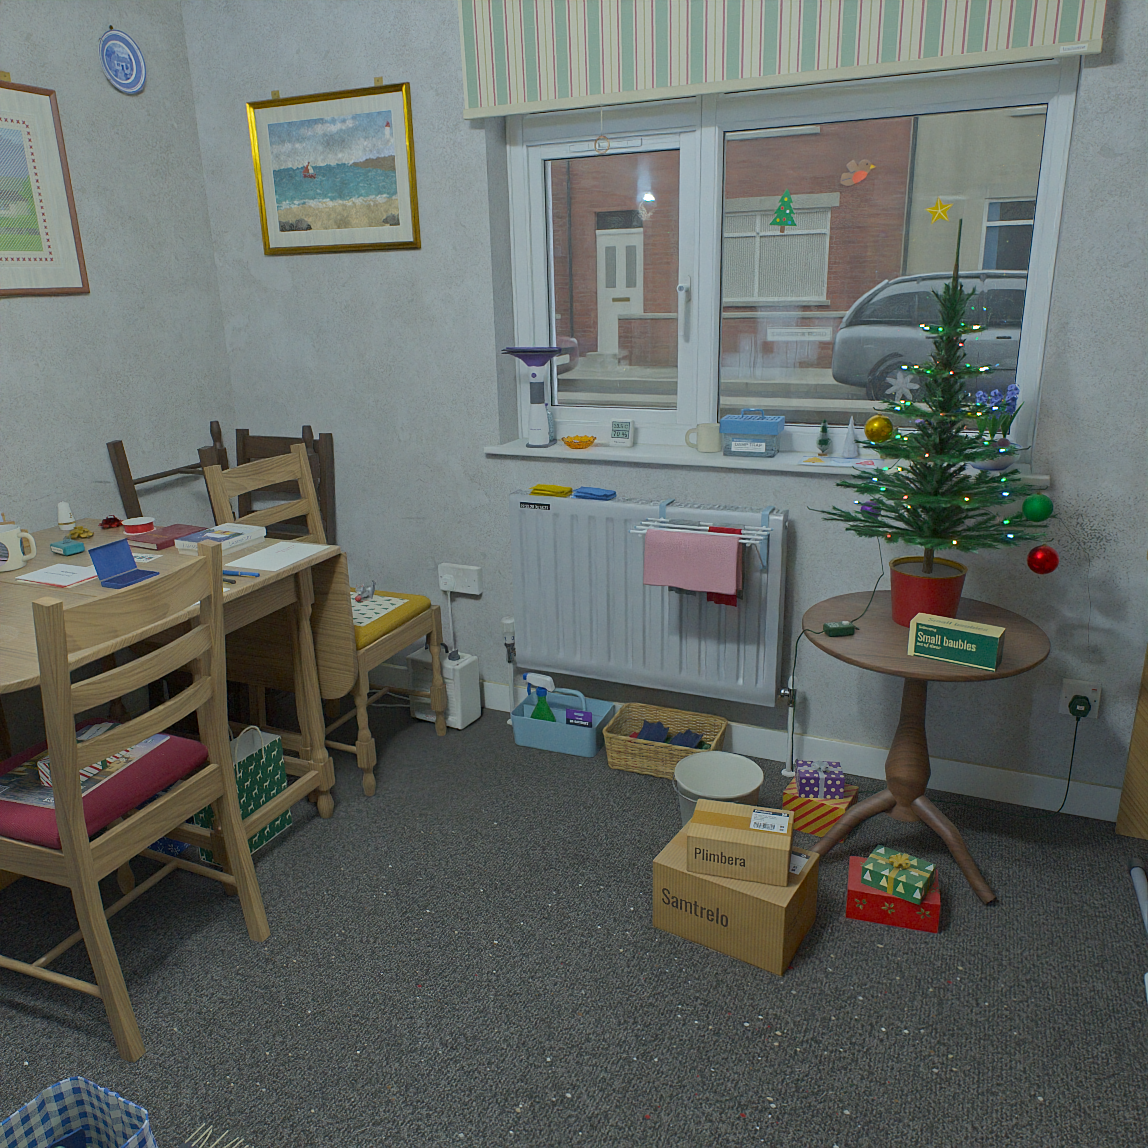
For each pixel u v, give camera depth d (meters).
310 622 2.429
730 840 1.900
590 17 2.288
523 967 1.932
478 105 2.474
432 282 2.748
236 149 2.894
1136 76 1.941
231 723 2.622
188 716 2.845
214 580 1.775
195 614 1.898
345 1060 1.714
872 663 1.899
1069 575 2.267
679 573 2.351
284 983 1.906
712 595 2.446
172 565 2.186
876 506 2.188
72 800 1.574
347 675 2.429
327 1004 1.848
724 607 2.555
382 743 2.885
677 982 1.880
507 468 2.824
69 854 1.608
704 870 1.936
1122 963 1.898
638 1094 1.626
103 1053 1.744
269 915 2.113
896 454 1.935
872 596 2.151
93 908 1.643
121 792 1.745
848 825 2.198
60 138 2.499
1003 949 1.946
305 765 2.465
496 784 2.634
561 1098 1.622
